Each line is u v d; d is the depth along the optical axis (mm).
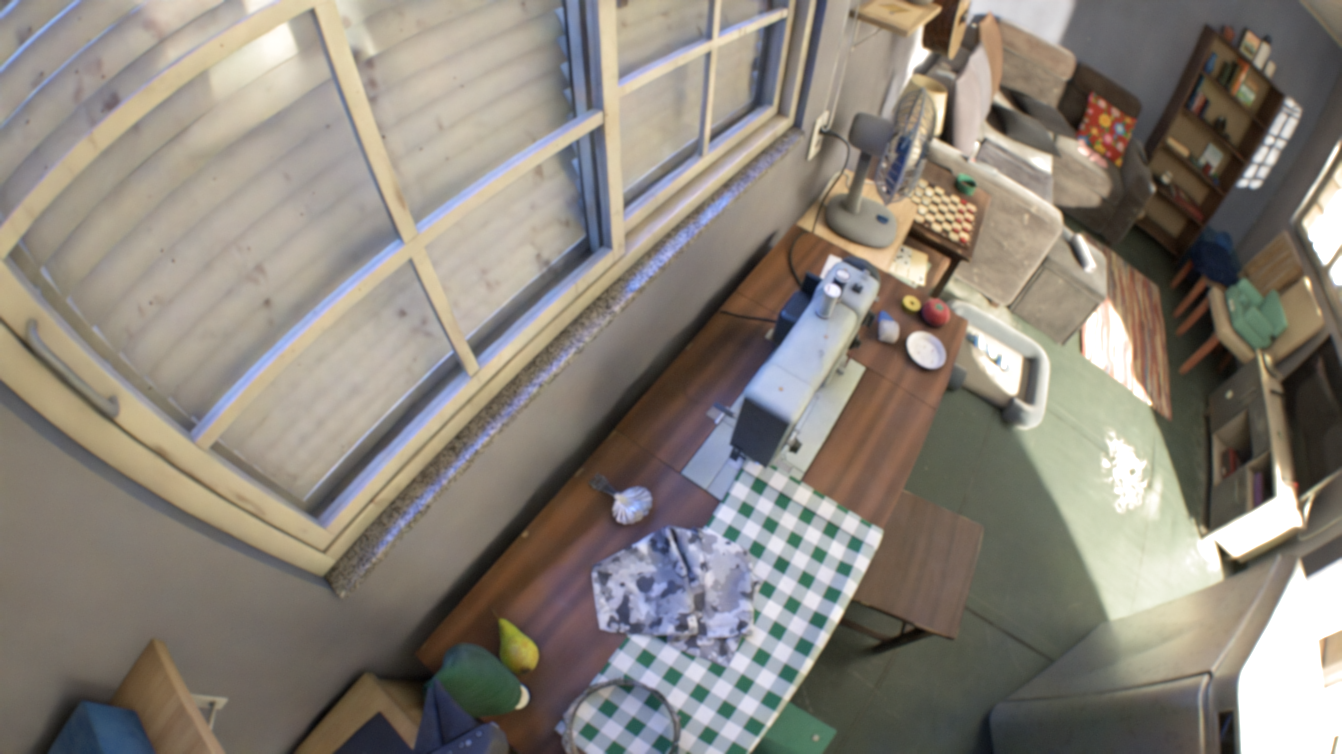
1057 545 1469
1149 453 1646
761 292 1100
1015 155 2119
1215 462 1466
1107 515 1510
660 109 747
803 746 1177
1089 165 2215
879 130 1107
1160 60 1790
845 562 779
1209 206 2002
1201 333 2074
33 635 147
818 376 708
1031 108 2357
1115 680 766
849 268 814
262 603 406
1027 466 1654
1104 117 2204
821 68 933
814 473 871
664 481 866
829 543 800
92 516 206
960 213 1590
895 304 1089
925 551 1068
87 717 163
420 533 622
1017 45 2397
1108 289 2212
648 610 741
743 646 712
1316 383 859
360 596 564
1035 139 2123
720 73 827
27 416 148
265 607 412
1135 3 1667
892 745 1161
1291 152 1232
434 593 741
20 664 127
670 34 666
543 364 686
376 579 580
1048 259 1751
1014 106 2513
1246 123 1472
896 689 1260
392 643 697
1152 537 1427
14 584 134
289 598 443
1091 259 1676
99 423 213
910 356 1010
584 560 789
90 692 203
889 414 935
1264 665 350
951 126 1808
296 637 477
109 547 224
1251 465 1172
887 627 1373
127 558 242
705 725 644
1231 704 353
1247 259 1866
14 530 138
